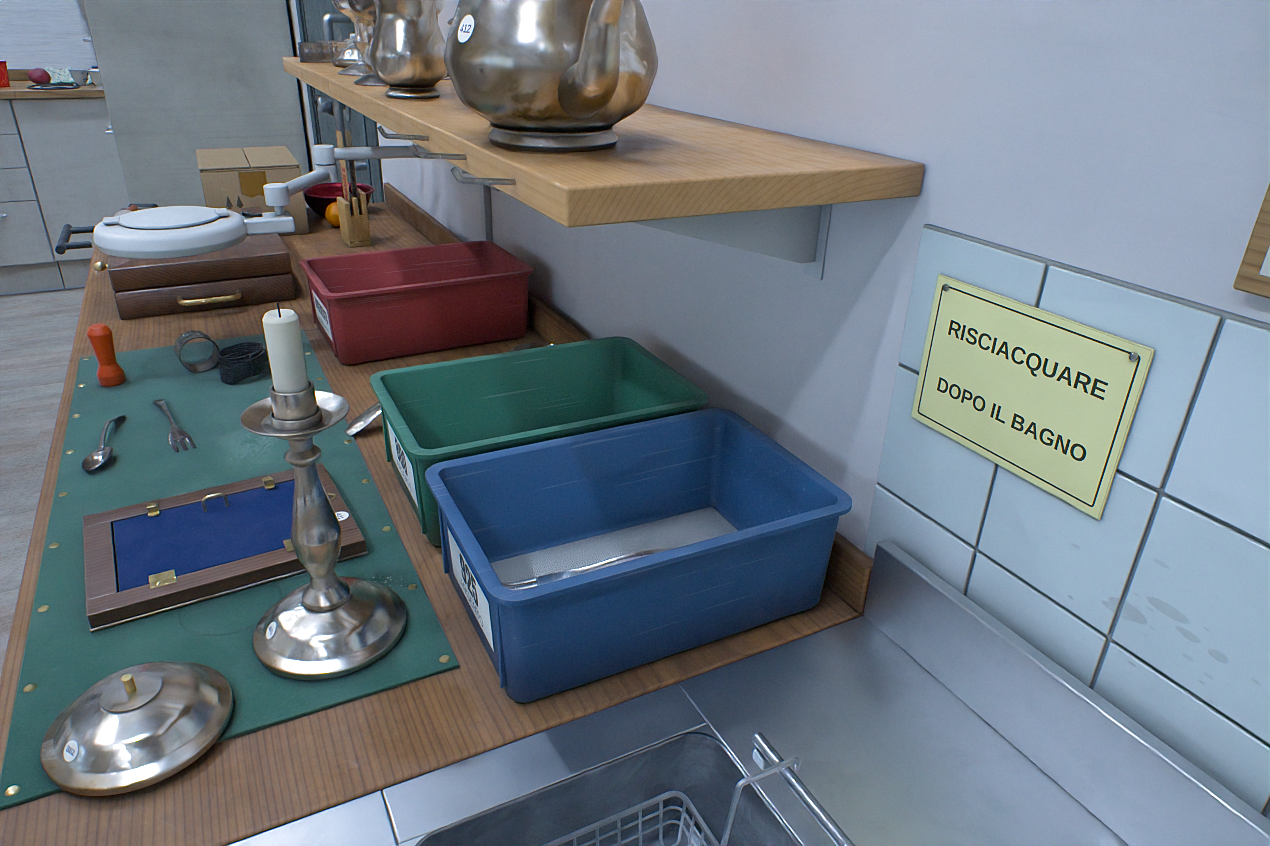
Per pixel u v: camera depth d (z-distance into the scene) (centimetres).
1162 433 44.0
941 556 59.9
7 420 276.7
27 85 377.4
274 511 74.1
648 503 76.1
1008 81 49.2
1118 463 46.4
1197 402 42.0
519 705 56.7
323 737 53.8
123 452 86.0
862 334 64.3
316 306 115.3
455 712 56.0
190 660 59.3
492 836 50.0
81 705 51.8
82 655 59.4
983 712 56.5
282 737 53.7
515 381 88.3
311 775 51.1
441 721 55.3
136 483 80.6
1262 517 40.3
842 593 67.7
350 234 160.2
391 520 76.0
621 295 100.6
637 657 59.4
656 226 59.2
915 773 52.5
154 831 47.4
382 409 81.2
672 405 77.0
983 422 54.1
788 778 50.1
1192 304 41.7
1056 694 50.8
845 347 66.3
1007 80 49.2
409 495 77.6
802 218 64.9
